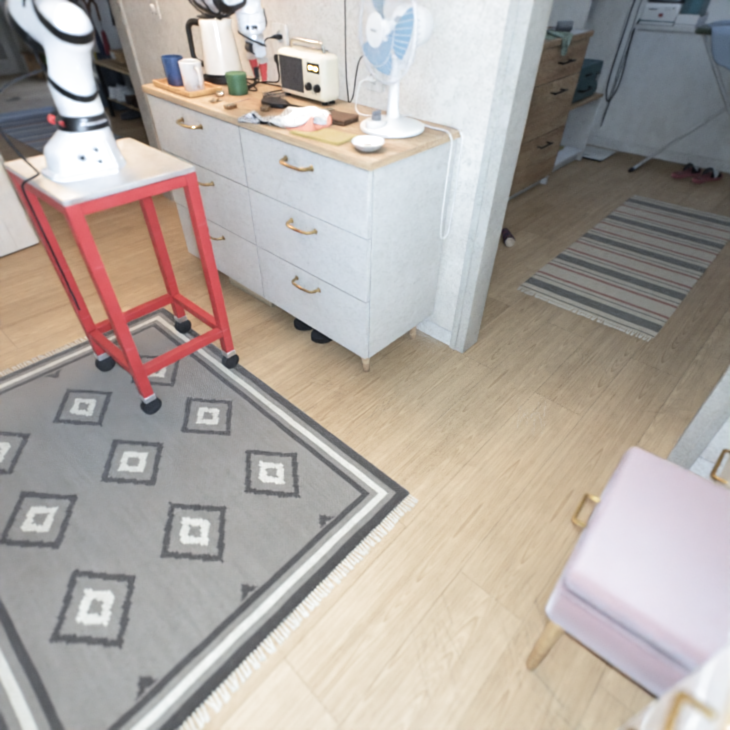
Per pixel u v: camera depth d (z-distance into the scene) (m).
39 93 5.349
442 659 1.191
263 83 2.061
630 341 2.166
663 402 1.877
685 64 3.658
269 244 1.915
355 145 1.403
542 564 1.376
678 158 3.943
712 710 0.552
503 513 1.496
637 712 1.123
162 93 1.910
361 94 1.818
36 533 1.427
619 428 1.771
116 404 1.823
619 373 2.002
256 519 1.463
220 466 1.610
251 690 1.139
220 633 1.224
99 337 1.796
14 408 1.802
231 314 2.288
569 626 0.945
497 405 1.851
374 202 1.455
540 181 3.611
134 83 2.884
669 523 0.950
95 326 1.831
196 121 1.855
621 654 0.888
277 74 2.068
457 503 1.520
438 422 1.780
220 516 1.470
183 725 1.089
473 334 2.079
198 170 2.017
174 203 3.252
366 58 1.458
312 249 1.736
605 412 1.831
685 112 3.782
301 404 1.841
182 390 1.884
